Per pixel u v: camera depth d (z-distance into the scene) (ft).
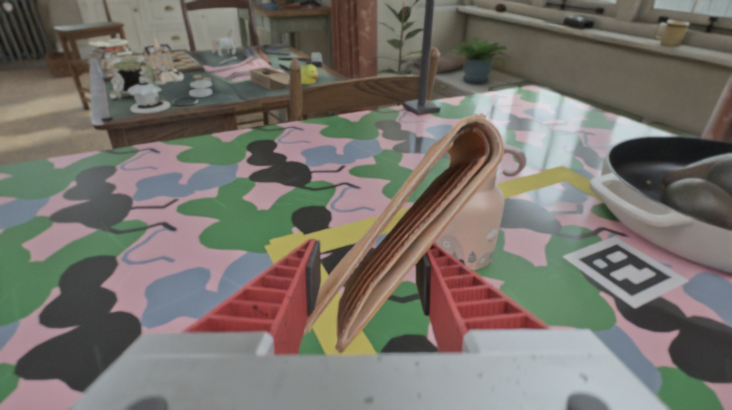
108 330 1.278
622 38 6.793
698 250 1.528
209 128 4.532
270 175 2.137
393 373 0.245
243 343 0.304
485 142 0.549
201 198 1.934
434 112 2.970
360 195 1.987
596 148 2.509
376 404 0.219
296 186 2.047
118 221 1.765
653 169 2.204
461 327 0.352
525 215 1.870
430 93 3.660
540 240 1.713
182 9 7.359
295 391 0.229
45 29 14.069
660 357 1.236
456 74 9.275
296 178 2.116
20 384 1.120
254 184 2.055
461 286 0.465
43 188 1.980
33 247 1.607
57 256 1.566
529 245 1.683
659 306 1.412
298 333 0.457
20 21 13.682
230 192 1.985
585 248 1.673
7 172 2.104
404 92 3.484
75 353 1.206
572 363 0.255
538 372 0.246
